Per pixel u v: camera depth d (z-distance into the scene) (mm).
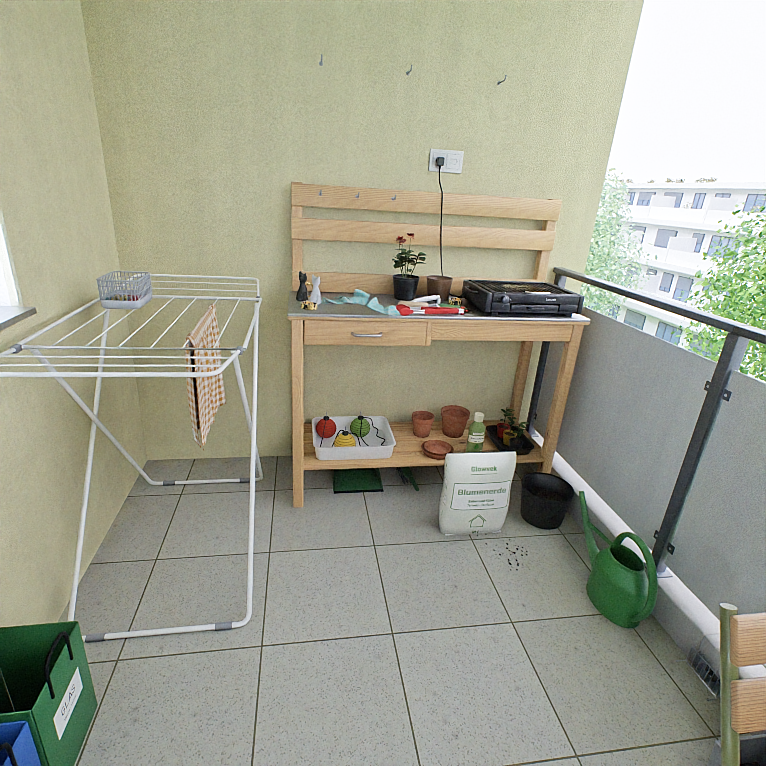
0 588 1195
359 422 2218
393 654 1437
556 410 2079
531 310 1893
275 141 1900
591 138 2088
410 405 2449
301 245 2012
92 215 1729
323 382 2324
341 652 1433
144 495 2074
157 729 1205
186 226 1966
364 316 1764
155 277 2022
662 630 1582
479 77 1929
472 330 1877
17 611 1266
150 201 1911
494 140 2028
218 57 1768
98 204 1781
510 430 2265
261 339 2195
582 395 2092
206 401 1460
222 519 1958
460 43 1874
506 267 2250
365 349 2294
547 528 2020
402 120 1944
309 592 1635
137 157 1847
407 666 1404
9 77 1244
